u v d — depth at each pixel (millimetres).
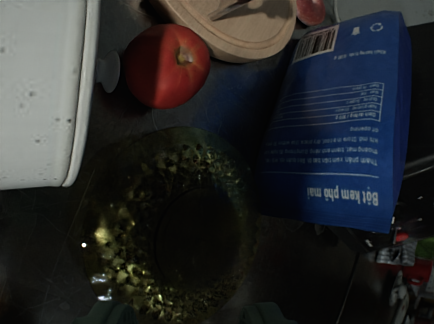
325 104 254
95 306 73
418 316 1211
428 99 259
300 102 278
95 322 64
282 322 68
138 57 169
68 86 82
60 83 80
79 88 86
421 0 353
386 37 241
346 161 219
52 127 86
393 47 233
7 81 70
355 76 245
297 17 355
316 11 351
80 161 102
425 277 759
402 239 364
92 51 83
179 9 213
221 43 243
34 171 96
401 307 842
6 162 84
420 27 311
